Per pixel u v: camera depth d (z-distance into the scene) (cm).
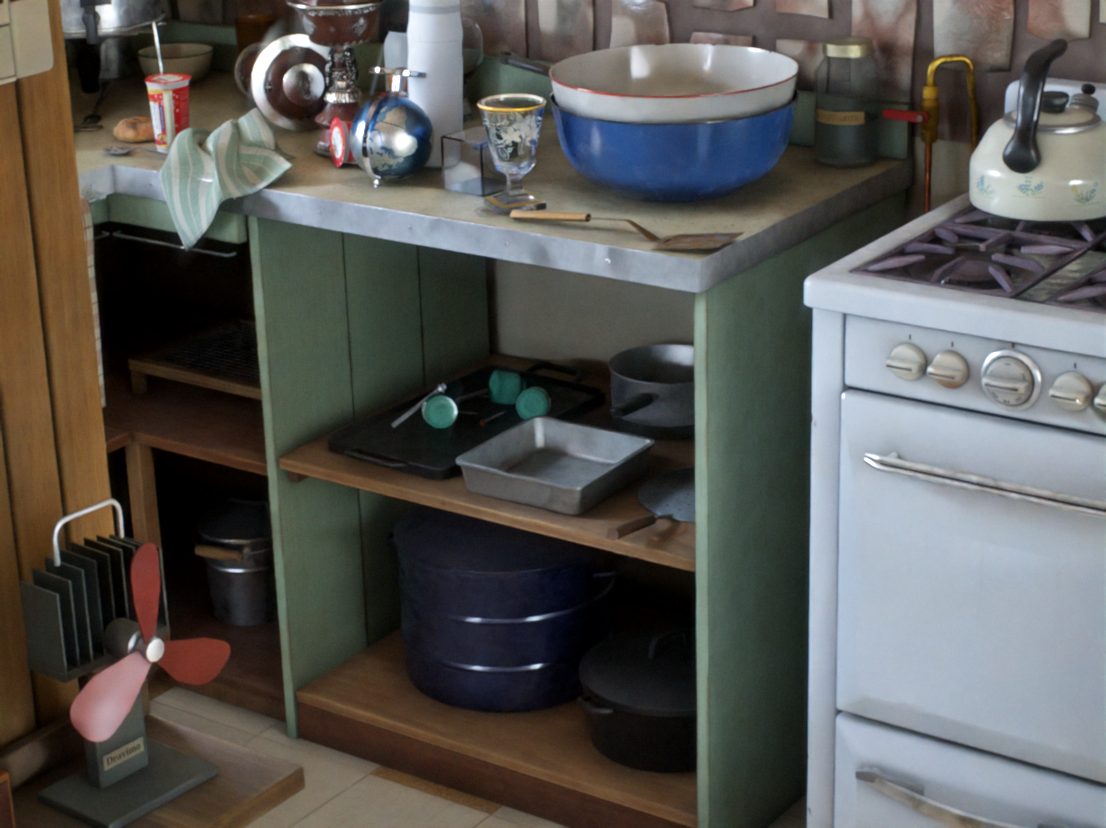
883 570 277.2
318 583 356.7
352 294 351.0
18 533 157.8
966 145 325.9
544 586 340.6
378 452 337.8
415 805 339.2
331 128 335.4
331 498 355.6
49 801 157.1
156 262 428.2
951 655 275.3
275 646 374.6
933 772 282.3
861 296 268.1
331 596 360.0
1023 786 276.0
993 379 260.9
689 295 361.2
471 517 349.4
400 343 363.3
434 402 345.7
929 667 277.7
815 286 271.3
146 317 413.9
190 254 422.4
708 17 343.4
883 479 273.9
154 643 152.6
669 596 382.0
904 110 318.0
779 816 333.1
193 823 154.6
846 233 317.9
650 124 298.9
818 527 284.1
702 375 292.6
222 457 349.5
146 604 151.8
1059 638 266.1
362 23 332.5
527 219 302.5
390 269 357.8
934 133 318.7
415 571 345.9
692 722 325.0
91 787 158.2
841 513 279.8
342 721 352.6
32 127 152.0
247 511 384.7
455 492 328.0
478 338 380.8
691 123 298.5
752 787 324.0
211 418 363.7
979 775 279.1
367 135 318.6
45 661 153.2
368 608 368.7
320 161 338.0
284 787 160.1
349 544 361.5
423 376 370.0
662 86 330.0
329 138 339.9
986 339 262.6
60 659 152.0
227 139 329.1
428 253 365.2
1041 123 287.7
